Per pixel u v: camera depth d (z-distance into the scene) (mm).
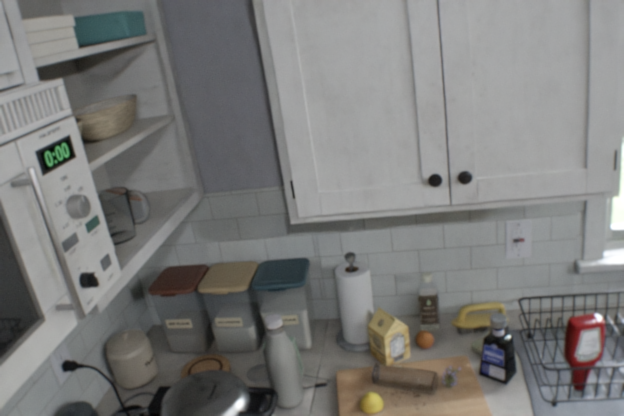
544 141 1107
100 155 1177
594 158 1093
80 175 893
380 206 1226
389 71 1111
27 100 780
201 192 1641
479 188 1166
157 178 1655
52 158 820
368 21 1079
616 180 1121
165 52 1469
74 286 782
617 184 1124
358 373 1443
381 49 1096
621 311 1510
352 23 1086
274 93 1187
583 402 1218
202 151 1611
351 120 1167
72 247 856
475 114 1113
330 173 1225
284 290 1511
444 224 1554
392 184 1208
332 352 1587
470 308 1531
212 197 1657
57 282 811
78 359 1460
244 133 1564
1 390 674
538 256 1538
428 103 1114
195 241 1731
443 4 1032
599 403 1204
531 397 1267
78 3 1478
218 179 1638
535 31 1025
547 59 1042
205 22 1456
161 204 1537
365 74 1123
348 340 1595
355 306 1532
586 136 1086
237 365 1604
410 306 1682
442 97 1104
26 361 727
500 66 1065
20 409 1217
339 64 1124
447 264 1602
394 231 1591
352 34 1095
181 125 1547
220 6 1431
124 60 1522
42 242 784
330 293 1716
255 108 1528
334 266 1675
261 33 1140
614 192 1132
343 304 1549
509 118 1102
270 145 1564
